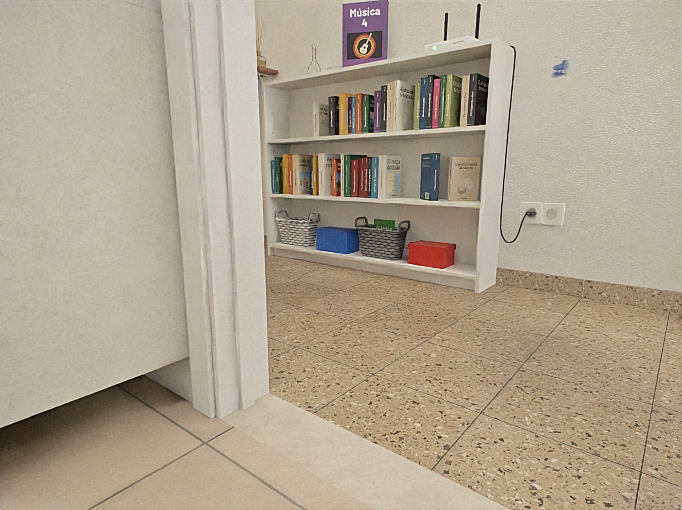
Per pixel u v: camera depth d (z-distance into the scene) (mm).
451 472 667
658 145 1387
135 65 697
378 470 670
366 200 1910
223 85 720
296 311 1422
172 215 777
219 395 799
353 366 1022
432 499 613
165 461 693
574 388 925
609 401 876
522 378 967
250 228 807
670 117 1359
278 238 2395
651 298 1452
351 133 1942
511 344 1155
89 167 663
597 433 770
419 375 978
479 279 1625
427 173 1754
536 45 1558
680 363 1051
